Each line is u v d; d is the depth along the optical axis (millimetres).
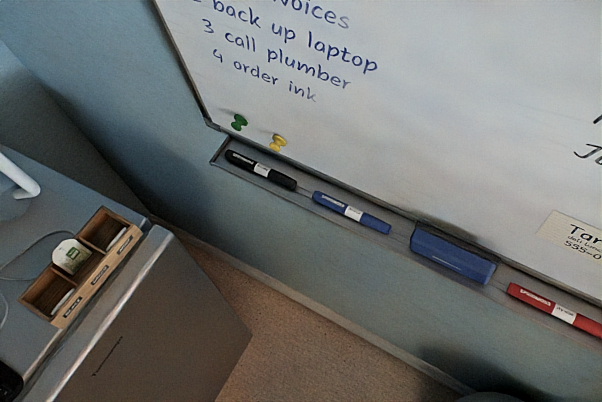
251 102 861
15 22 1139
